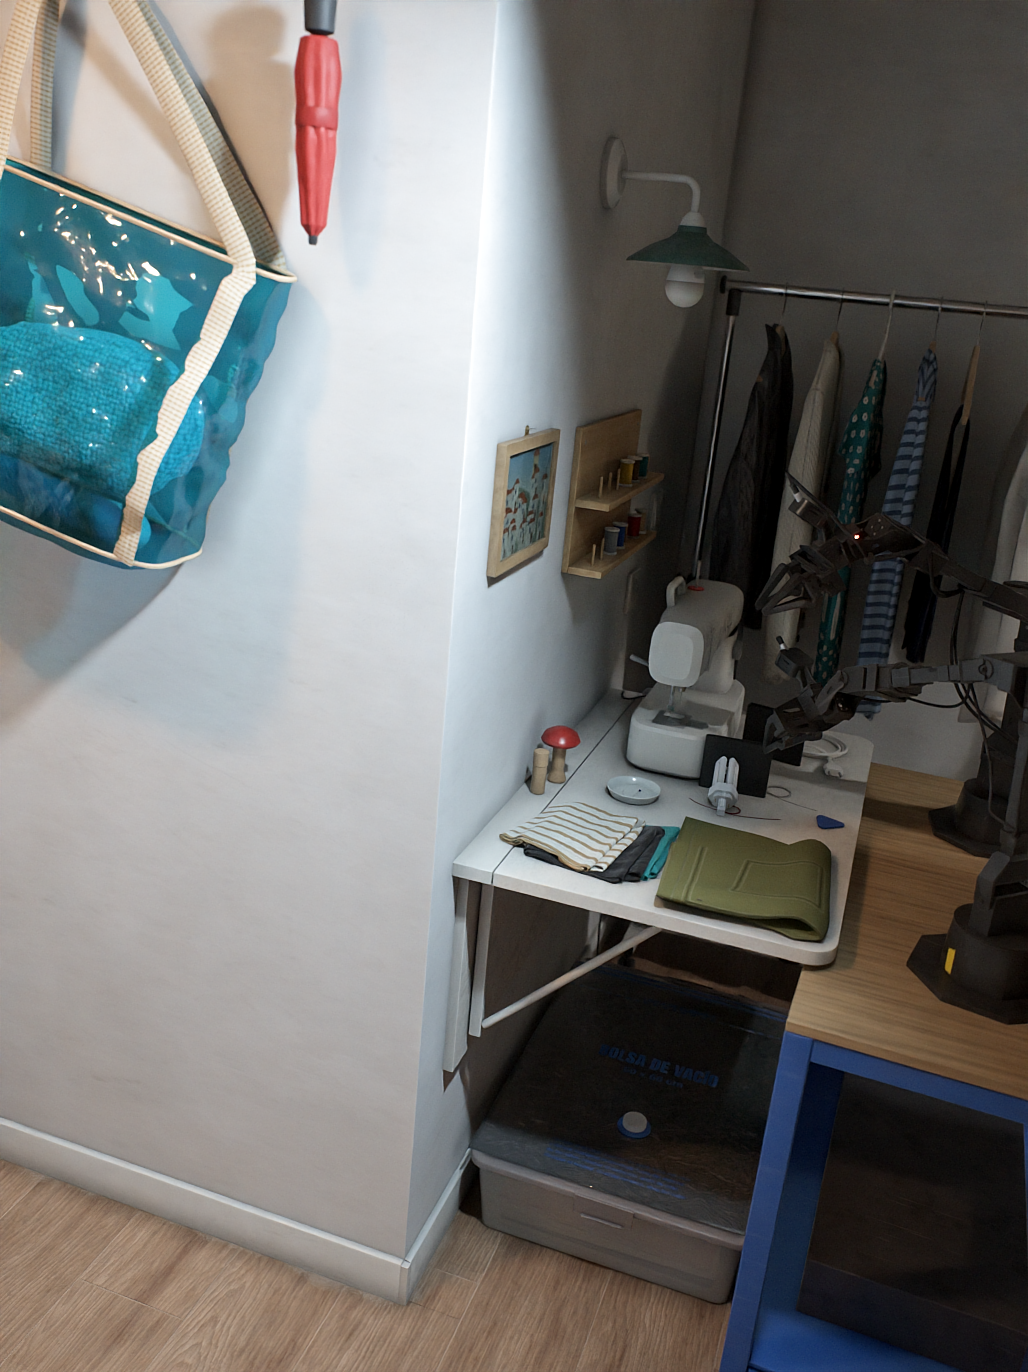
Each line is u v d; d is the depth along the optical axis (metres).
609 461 2.118
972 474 2.751
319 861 1.721
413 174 1.394
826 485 2.611
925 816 2.135
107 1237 1.980
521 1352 1.841
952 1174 1.941
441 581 1.531
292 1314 1.869
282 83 1.414
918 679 1.685
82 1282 1.891
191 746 1.738
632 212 1.991
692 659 2.035
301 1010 1.812
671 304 2.398
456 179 1.379
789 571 1.806
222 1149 1.952
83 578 1.715
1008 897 1.563
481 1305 1.918
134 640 1.717
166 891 1.833
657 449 2.534
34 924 1.945
